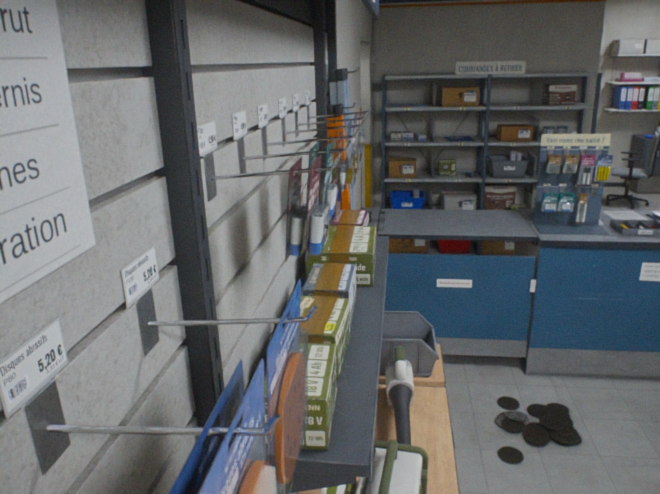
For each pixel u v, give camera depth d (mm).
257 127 903
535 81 4851
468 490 2419
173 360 571
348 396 818
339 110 1528
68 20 374
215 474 298
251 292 864
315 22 1413
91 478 411
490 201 5044
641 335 3109
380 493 1009
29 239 334
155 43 498
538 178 3190
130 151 467
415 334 1944
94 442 415
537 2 4639
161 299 534
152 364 516
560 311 3132
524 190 5149
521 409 2971
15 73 318
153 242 515
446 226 3290
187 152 529
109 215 435
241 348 812
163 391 541
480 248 5016
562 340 3189
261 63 946
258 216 900
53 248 358
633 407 2945
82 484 400
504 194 5010
